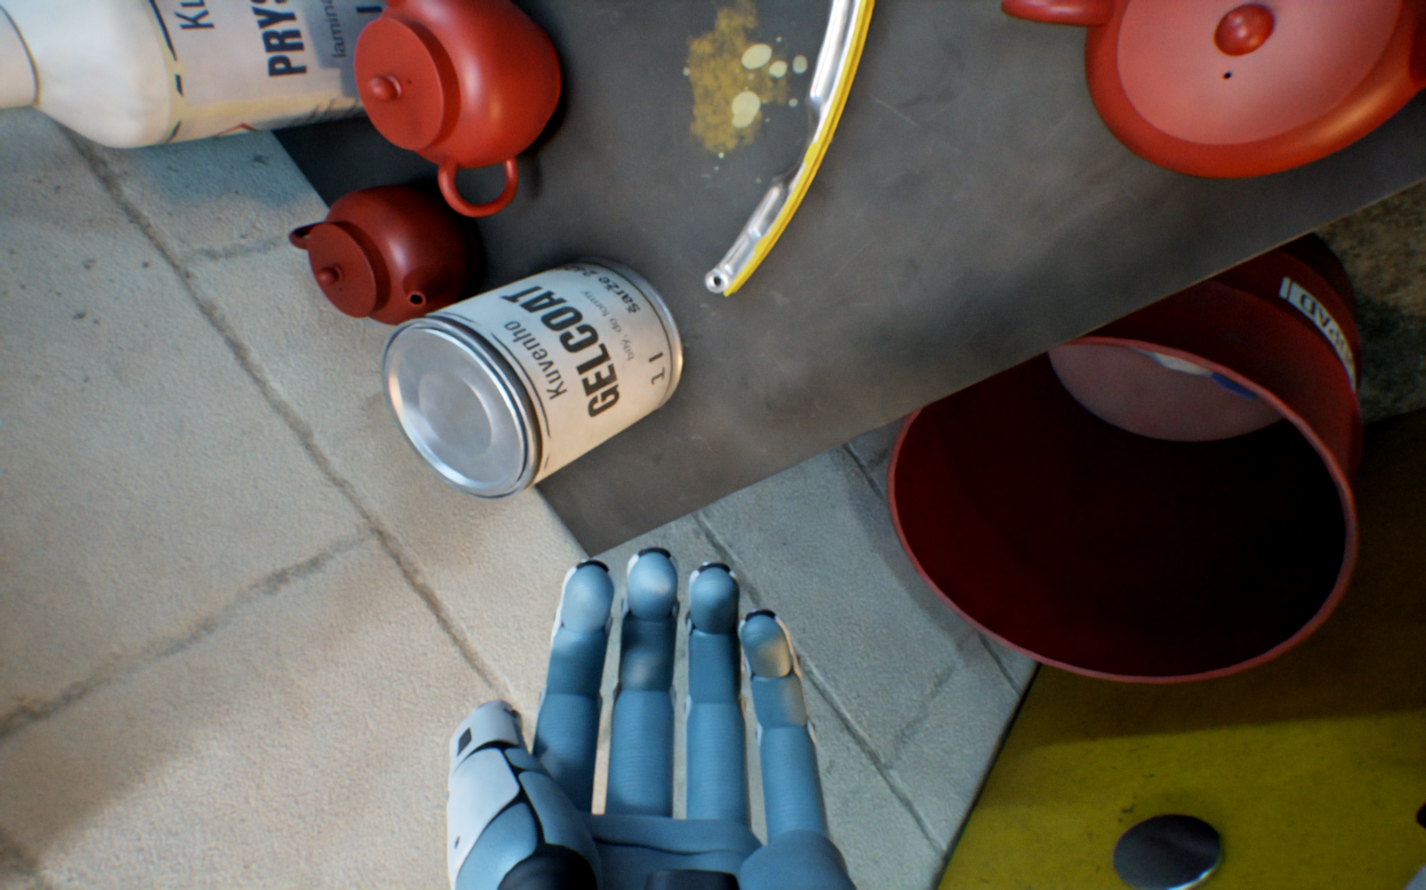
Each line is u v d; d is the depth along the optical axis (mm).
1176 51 230
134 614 461
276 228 603
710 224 441
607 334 445
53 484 461
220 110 418
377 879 485
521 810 155
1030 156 340
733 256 435
